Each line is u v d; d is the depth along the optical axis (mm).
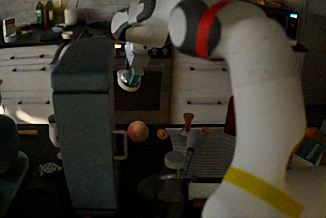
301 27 2897
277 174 377
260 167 387
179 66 2423
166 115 2609
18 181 880
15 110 2536
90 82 615
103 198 790
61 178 959
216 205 392
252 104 409
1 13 2635
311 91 3326
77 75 608
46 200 788
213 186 834
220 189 414
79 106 645
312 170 428
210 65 2433
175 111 2632
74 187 765
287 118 390
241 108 428
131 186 948
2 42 2252
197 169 1010
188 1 478
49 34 2343
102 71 615
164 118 2623
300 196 388
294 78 409
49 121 1080
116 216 836
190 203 891
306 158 816
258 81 403
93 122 667
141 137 1115
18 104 2508
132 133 1111
